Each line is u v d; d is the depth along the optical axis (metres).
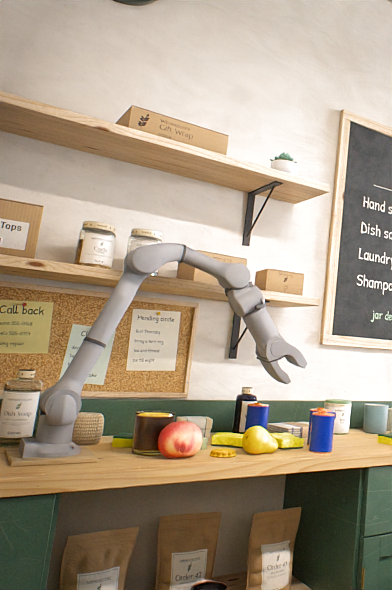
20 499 0.992
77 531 1.393
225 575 1.606
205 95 1.742
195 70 1.729
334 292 1.945
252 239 1.795
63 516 1.378
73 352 1.439
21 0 1.452
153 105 1.638
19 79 1.432
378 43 2.214
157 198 1.620
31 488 0.996
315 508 1.604
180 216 1.657
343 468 1.405
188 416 1.553
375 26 2.212
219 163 1.531
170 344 1.592
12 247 1.232
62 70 1.496
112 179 1.549
